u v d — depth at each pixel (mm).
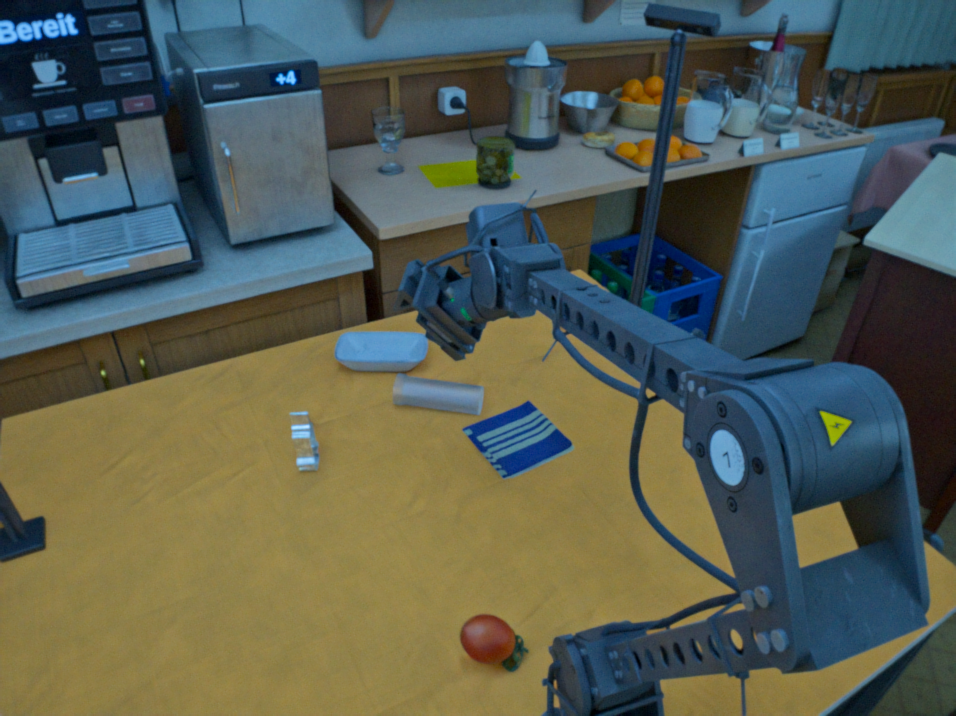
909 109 3258
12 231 1259
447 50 1936
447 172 1774
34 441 1073
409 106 1966
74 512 957
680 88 2271
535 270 628
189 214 1531
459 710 747
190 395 1182
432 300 770
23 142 1191
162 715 725
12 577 860
